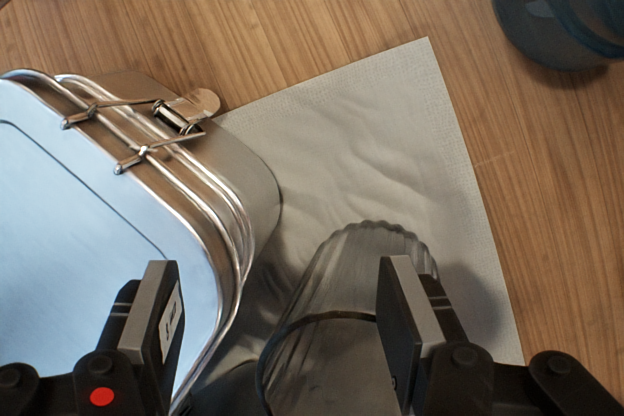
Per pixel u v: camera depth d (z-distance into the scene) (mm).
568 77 213
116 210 152
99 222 156
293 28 229
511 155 229
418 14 218
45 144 150
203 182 184
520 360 257
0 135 155
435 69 223
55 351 179
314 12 225
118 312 107
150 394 95
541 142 224
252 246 194
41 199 158
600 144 219
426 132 232
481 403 79
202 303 156
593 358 250
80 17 244
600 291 239
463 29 216
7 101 149
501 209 237
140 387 88
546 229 235
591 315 244
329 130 239
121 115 183
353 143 239
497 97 222
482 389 83
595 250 234
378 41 224
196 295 156
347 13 223
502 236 240
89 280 164
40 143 151
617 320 242
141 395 88
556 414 77
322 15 225
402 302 109
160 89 231
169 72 245
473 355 89
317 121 239
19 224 164
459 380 85
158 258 156
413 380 101
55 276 167
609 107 213
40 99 146
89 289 165
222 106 245
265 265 265
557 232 235
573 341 249
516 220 237
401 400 106
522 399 86
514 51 215
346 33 226
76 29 246
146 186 148
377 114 233
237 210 188
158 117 201
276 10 228
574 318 246
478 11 213
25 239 165
